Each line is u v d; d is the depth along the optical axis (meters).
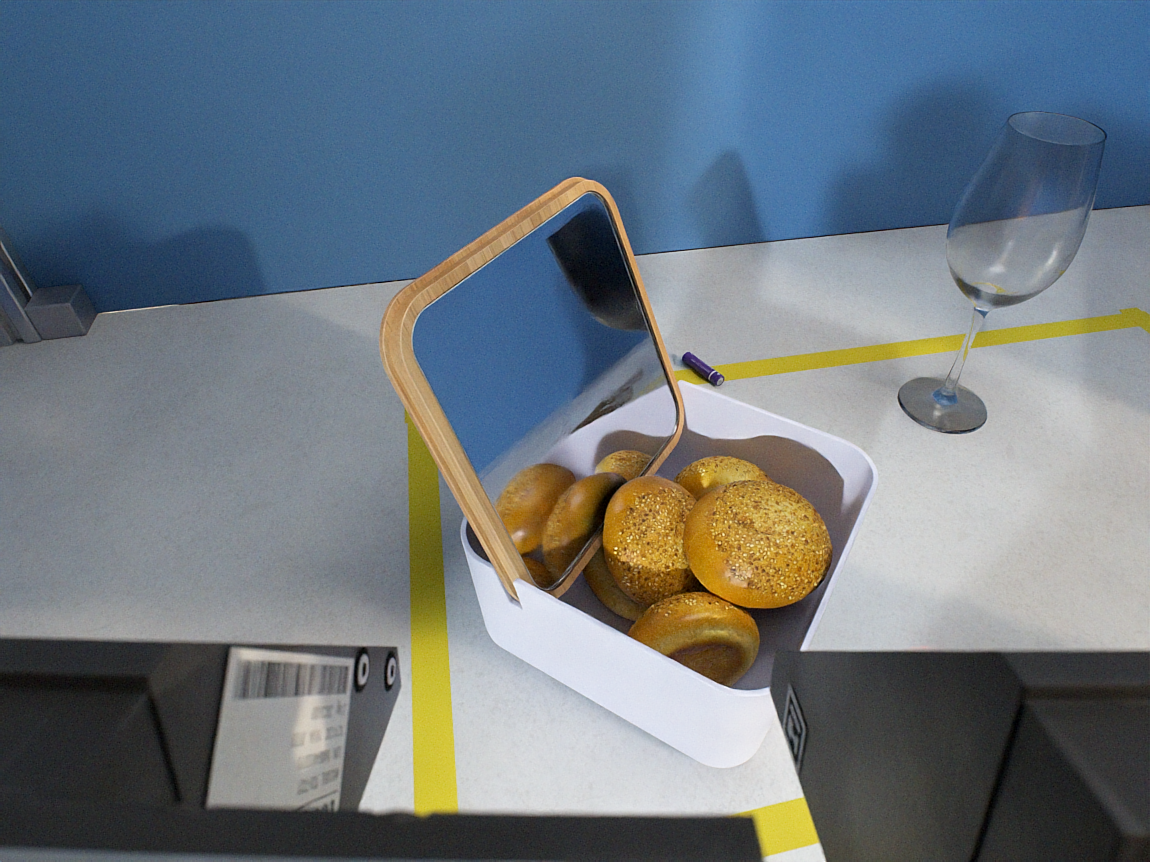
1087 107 0.761
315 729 0.107
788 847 0.349
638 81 0.654
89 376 0.624
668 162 0.711
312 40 0.580
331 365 0.634
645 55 0.640
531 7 0.596
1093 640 0.430
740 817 0.051
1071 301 0.706
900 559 0.476
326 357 0.642
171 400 0.600
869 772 0.102
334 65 0.596
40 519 0.504
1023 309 0.696
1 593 0.458
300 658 0.102
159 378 0.622
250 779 0.086
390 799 0.366
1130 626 0.437
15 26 0.533
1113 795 0.057
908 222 0.815
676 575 0.388
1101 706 0.066
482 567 0.365
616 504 0.400
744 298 0.711
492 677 0.416
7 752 0.060
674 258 0.769
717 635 0.357
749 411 0.452
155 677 0.067
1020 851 0.067
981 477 0.531
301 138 0.629
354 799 0.127
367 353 0.646
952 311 0.693
